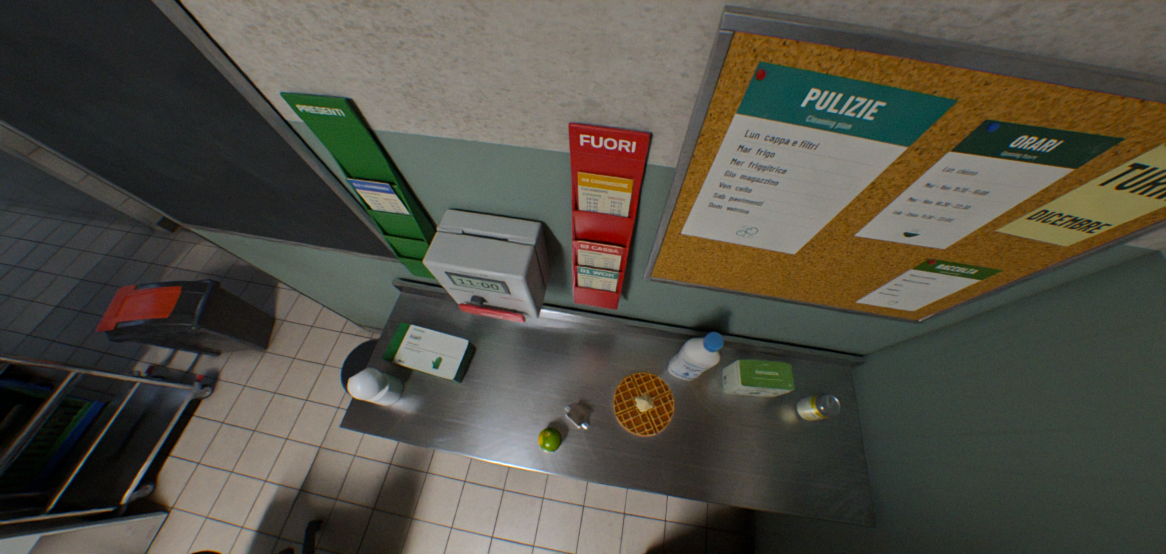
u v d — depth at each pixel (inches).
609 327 40.38
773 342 39.57
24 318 72.83
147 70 17.54
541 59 14.49
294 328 74.03
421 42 14.55
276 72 17.04
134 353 69.99
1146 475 16.50
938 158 14.36
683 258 25.48
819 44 11.44
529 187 22.37
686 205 20.26
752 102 13.81
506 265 23.25
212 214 33.16
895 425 32.79
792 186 17.41
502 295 26.06
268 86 17.95
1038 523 20.50
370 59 15.64
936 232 18.29
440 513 58.83
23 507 51.58
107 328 52.65
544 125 17.68
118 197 74.15
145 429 58.41
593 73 14.70
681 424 35.92
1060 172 13.72
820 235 20.42
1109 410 18.27
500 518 58.85
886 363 35.29
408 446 63.78
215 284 60.18
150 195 31.63
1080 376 19.77
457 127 18.69
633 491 61.52
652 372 38.48
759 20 11.04
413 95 17.17
